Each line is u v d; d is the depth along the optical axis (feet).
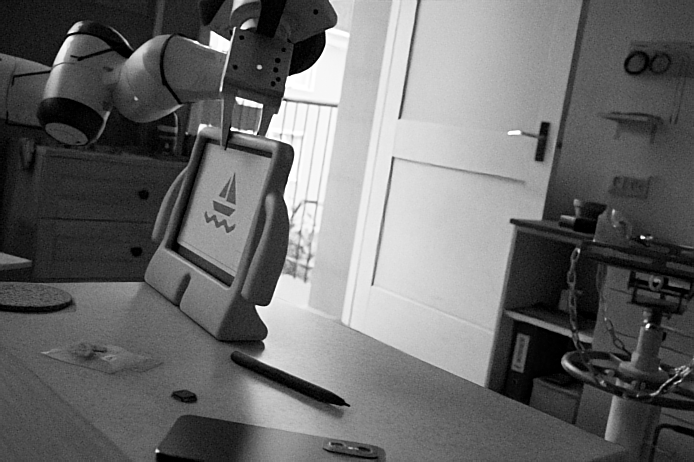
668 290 5.261
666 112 9.204
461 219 10.702
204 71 3.950
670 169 9.148
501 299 9.177
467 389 2.444
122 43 4.311
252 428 1.798
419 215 11.354
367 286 12.126
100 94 4.205
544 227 8.667
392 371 2.510
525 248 9.223
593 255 5.115
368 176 12.369
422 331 11.136
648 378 5.367
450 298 10.799
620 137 9.624
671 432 7.574
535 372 9.373
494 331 9.237
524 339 9.242
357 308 12.293
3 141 8.416
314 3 3.017
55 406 1.402
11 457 1.187
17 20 8.267
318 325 2.949
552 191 9.620
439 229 11.023
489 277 10.267
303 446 1.743
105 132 9.147
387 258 11.859
